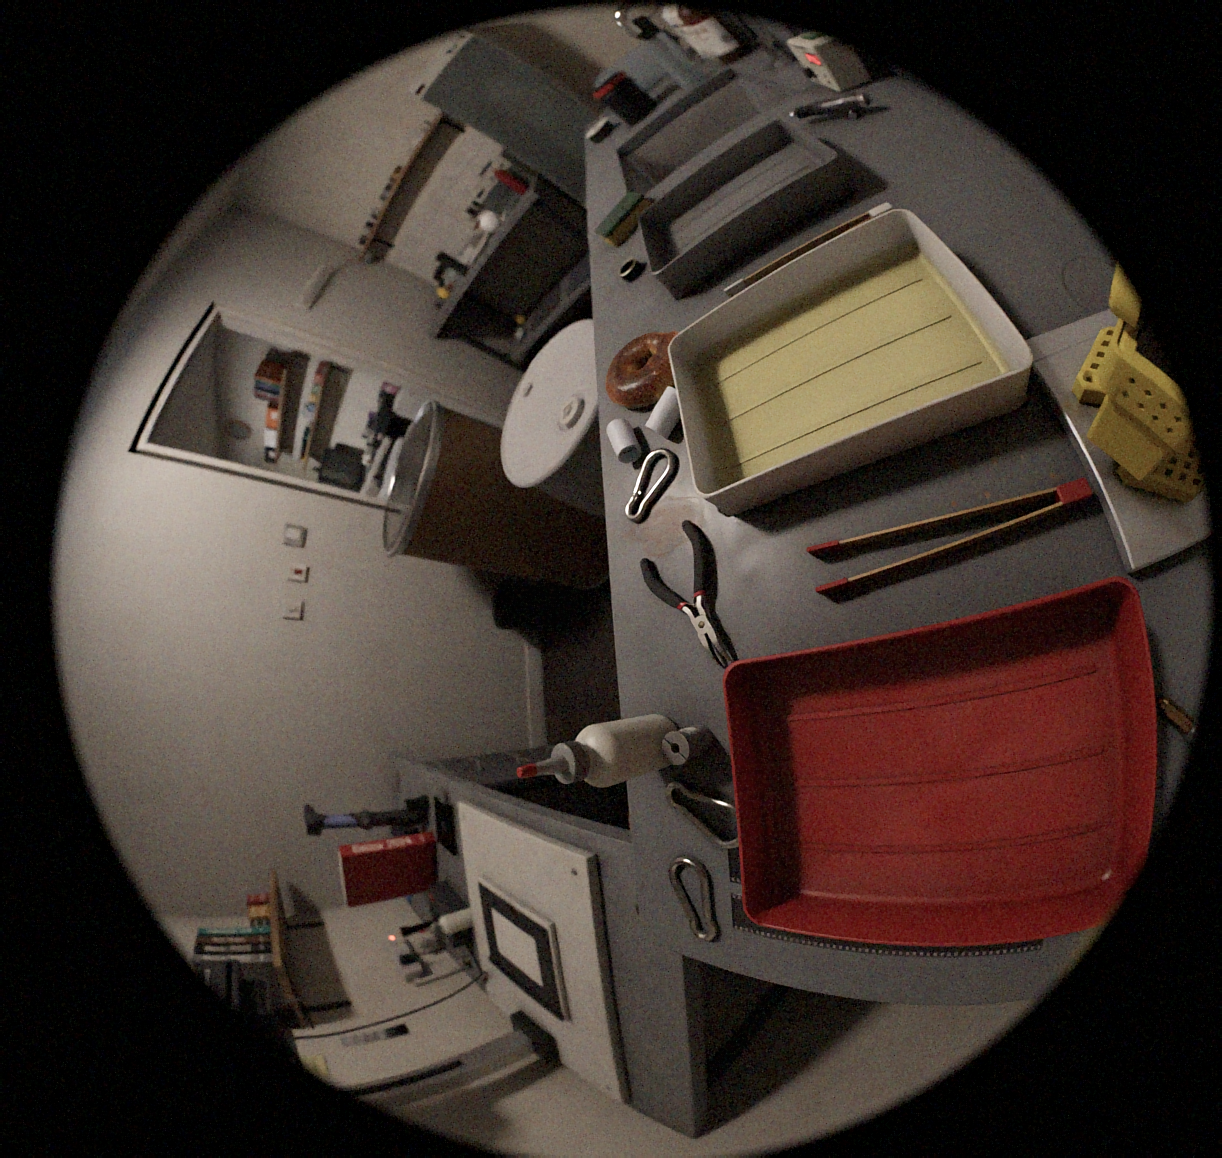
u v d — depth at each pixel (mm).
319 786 1069
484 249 1444
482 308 2225
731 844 247
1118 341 60
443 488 1064
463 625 1707
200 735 795
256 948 418
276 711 1031
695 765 289
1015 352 139
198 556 907
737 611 286
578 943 444
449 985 669
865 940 141
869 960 165
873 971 160
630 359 385
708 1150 203
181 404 1486
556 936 478
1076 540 136
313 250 1319
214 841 707
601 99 522
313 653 1188
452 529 1149
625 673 356
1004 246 149
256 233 1027
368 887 736
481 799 718
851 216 240
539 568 1488
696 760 290
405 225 1511
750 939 225
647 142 603
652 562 353
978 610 174
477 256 1486
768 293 262
